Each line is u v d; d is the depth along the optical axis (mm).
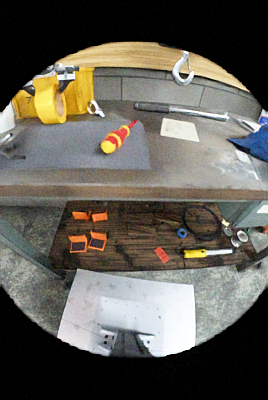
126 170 256
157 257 816
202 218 1025
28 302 743
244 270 951
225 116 508
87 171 248
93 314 410
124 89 621
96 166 257
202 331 699
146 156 290
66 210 1006
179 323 402
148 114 496
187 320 408
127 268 765
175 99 657
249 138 398
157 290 472
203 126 454
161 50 457
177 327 394
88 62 485
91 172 247
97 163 264
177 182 241
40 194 241
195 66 499
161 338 365
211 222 1004
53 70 253
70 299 433
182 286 483
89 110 450
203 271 957
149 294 462
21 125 405
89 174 243
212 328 705
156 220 992
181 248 860
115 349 167
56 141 320
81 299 437
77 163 261
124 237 891
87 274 494
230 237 924
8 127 377
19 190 232
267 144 293
